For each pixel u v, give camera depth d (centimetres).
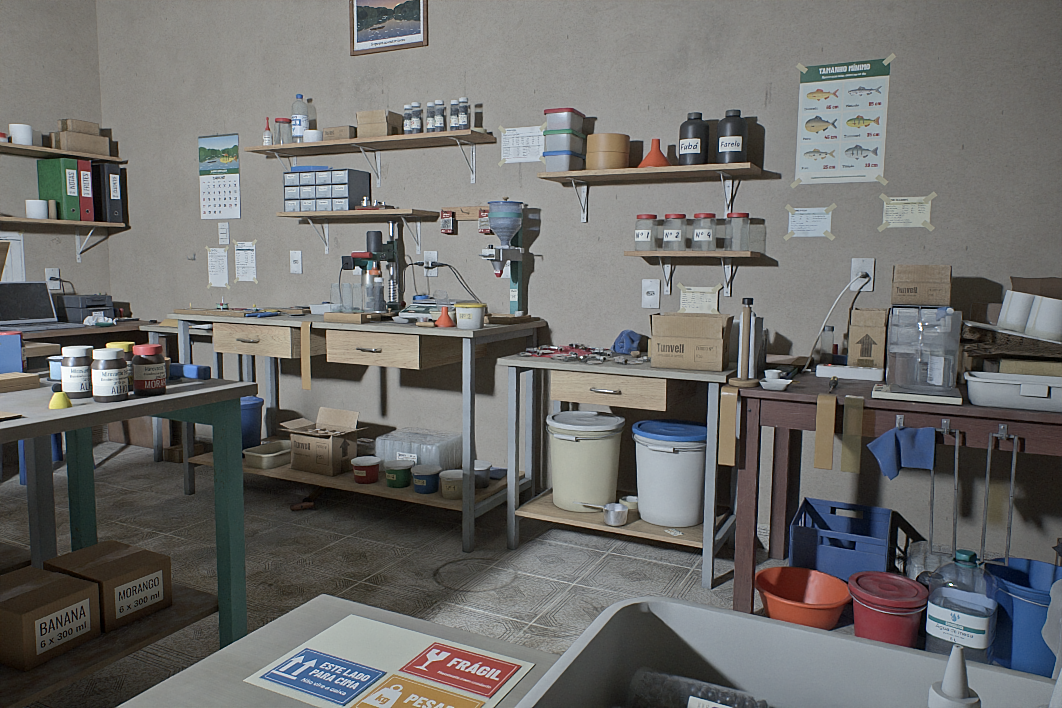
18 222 404.6
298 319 326.4
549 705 42.8
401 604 250.3
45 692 160.5
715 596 258.8
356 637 63.9
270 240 405.4
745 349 230.0
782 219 288.8
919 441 206.4
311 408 403.5
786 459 286.6
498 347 349.2
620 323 321.7
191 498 358.7
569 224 327.9
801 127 282.7
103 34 448.6
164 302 446.8
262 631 64.9
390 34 358.6
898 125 268.6
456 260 354.9
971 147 259.4
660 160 291.1
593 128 319.0
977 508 268.7
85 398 171.2
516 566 282.4
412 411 374.3
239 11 400.1
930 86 263.2
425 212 346.3
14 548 237.0
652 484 279.7
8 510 339.6
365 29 364.7
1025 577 227.6
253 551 294.4
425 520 331.4
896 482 279.6
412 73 356.1
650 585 267.0
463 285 349.2
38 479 223.5
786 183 286.9
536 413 343.6
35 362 220.8
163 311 447.9
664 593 260.7
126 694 197.4
